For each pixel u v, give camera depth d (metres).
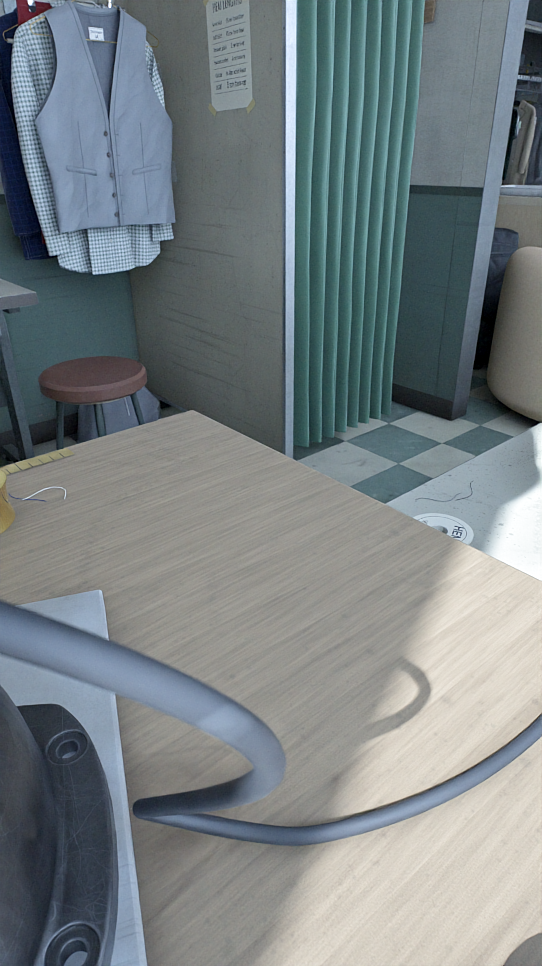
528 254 2.670
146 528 0.458
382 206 2.166
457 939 0.218
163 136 2.017
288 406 2.193
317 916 0.225
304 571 0.410
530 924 0.222
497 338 2.923
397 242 2.307
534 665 0.333
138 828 0.254
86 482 0.523
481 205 2.486
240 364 2.314
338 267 2.125
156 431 0.618
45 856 0.206
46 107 1.765
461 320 2.725
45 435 2.748
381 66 1.976
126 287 2.753
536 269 2.583
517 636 0.353
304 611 0.374
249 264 2.090
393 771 0.277
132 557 0.425
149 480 0.526
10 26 1.878
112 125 1.908
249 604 0.380
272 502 0.491
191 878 0.237
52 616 0.346
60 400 1.800
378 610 0.374
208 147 2.060
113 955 0.200
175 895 0.231
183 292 2.453
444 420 2.947
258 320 2.149
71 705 0.290
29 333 2.543
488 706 0.309
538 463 0.857
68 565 0.418
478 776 0.267
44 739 0.263
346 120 1.922
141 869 0.240
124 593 0.391
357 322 2.308
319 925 0.222
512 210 3.478
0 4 2.086
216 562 0.419
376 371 2.500
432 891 0.232
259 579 0.402
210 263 2.256
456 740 0.291
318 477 0.528
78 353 2.715
